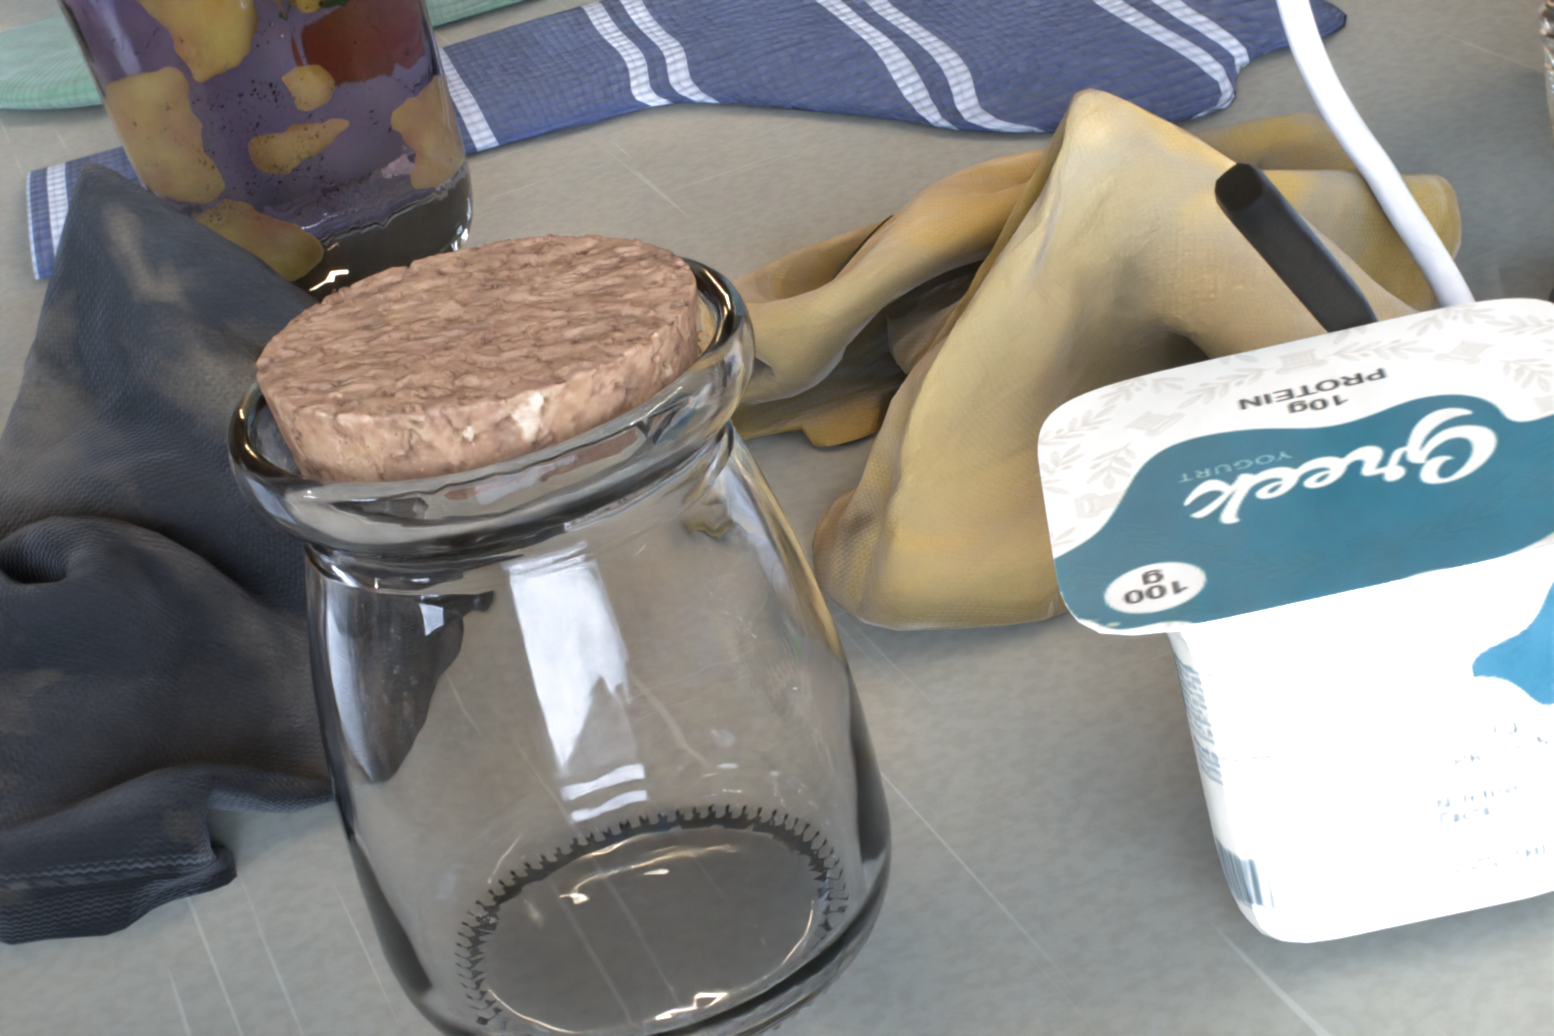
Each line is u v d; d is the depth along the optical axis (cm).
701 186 58.3
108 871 38.0
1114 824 35.6
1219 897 33.8
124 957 37.9
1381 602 29.9
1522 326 33.2
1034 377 40.5
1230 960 32.7
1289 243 33.2
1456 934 32.2
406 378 30.6
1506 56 55.0
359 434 30.1
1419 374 32.8
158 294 44.4
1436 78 54.8
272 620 42.3
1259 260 41.1
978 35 61.3
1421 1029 30.9
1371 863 31.3
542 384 29.9
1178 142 41.3
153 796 38.0
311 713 41.1
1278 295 41.1
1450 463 30.7
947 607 39.7
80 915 38.5
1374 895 31.5
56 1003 37.3
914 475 40.1
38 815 38.9
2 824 38.8
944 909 34.8
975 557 39.7
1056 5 61.9
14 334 59.8
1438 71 55.0
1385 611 30.0
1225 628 30.0
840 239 50.8
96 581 41.1
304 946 37.2
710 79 62.9
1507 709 30.5
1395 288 45.0
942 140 57.5
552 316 31.5
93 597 41.0
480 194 60.8
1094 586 30.3
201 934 38.0
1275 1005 31.8
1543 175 49.7
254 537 43.0
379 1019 35.4
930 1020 33.0
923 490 40.2
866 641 40.9
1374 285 42.2
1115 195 40.7
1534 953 31.6
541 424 30.0
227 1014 36.2
